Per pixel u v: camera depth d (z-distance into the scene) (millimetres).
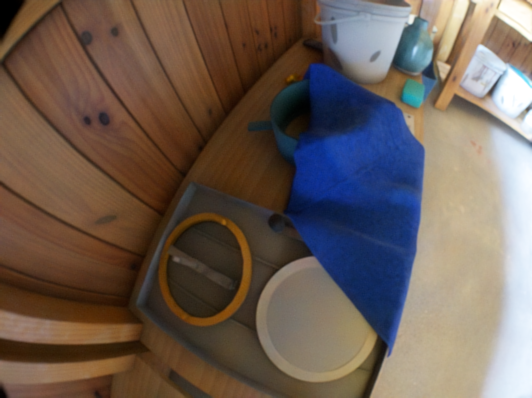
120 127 235
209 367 280
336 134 328
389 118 402
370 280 322
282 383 274
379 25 369
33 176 90
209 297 330
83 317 162
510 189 768
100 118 188
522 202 739
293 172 432
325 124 406
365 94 397
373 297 311
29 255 89
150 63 236
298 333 298
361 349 285
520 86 627
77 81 118
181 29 255
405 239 369
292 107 483
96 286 238
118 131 234
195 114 415
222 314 301
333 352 286
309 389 270
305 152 328
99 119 187
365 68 505
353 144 347
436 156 827
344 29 404
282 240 372
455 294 596
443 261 645
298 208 380
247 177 429
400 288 305
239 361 287
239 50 454
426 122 916
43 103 74
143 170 322
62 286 156
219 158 452
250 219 388
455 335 538
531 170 832
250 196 411
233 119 504
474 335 529
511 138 930
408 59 534
